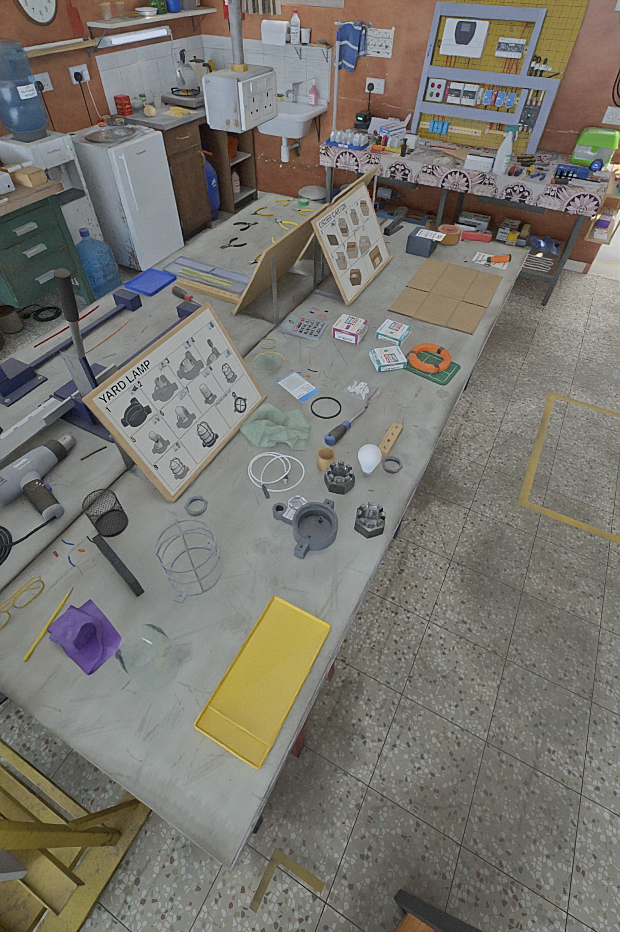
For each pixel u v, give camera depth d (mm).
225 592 981
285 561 1030
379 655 1683
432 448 1264
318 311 1710
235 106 1012
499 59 2946
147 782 761
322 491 1160
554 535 2027
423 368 1471
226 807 741
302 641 910
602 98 2893
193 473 1176
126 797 1277
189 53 3721
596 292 3410
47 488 1119
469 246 2077
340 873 1292
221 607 959
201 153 3584
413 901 1079
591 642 1721
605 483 2222
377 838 1343
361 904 1252
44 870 836
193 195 3702
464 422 2490
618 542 2006
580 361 2856
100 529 1077
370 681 1624
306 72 3584
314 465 1217
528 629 1751
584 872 1299
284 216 2276
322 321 1666
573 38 2744
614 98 2868
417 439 1283
